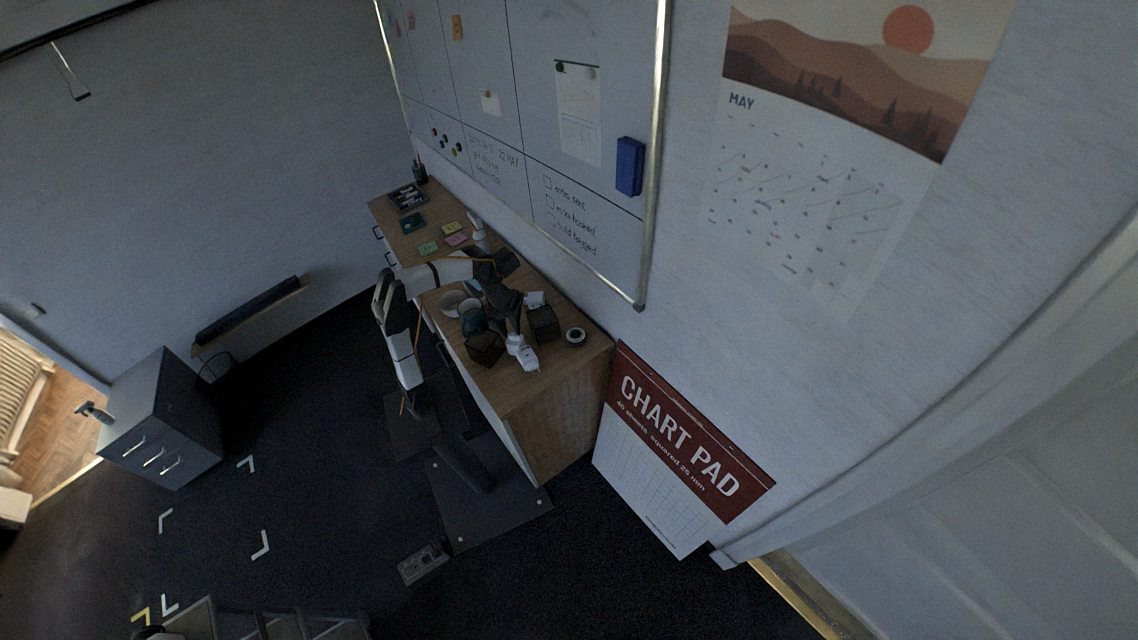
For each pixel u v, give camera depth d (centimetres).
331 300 223.5
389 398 106.6
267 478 153.9
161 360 133.4
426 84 127.3
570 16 54.4
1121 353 24.8
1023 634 46.4
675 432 104.8
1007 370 28.5
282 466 159.0
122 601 98.6
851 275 43.0
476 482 141.4
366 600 122.6
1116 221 16.3
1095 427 29.9
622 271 87.2
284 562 128.0
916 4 21.1
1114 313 18.0
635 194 66.7
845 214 39.6
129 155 97.2
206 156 124.2
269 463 159.4
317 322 223.9
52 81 62.3
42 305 91.5
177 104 102.0
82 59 66.3
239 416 176.9
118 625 91.2
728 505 97.6
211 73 105.4
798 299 52.8
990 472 46.6
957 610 61.3
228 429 170.7
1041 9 14.2
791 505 79.4
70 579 97.4
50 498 122.6
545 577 133.7
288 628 74.4
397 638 114.2
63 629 81.8
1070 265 20.9
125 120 89.1
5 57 47.0
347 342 214.3
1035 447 39.1
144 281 128.3
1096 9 11.5
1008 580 47.4
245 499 145.0
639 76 51.9
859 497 57.5
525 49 69.2
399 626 117.4
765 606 122.0
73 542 109.9
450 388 109.1
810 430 63.5
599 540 143.5
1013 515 44.2
